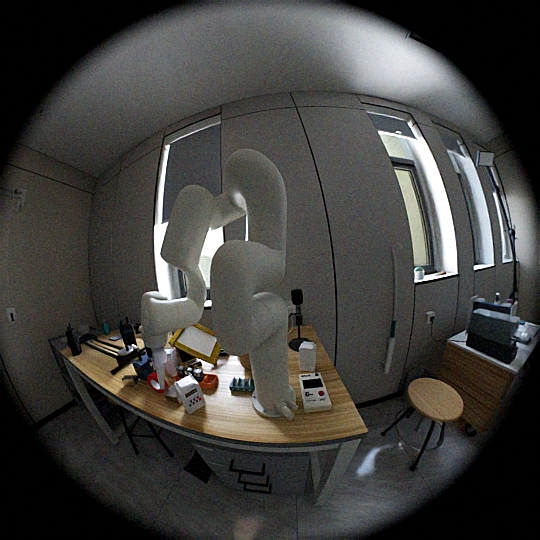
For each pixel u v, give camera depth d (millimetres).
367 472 281
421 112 494
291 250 754
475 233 645
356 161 666
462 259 568
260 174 189
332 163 690
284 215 237
